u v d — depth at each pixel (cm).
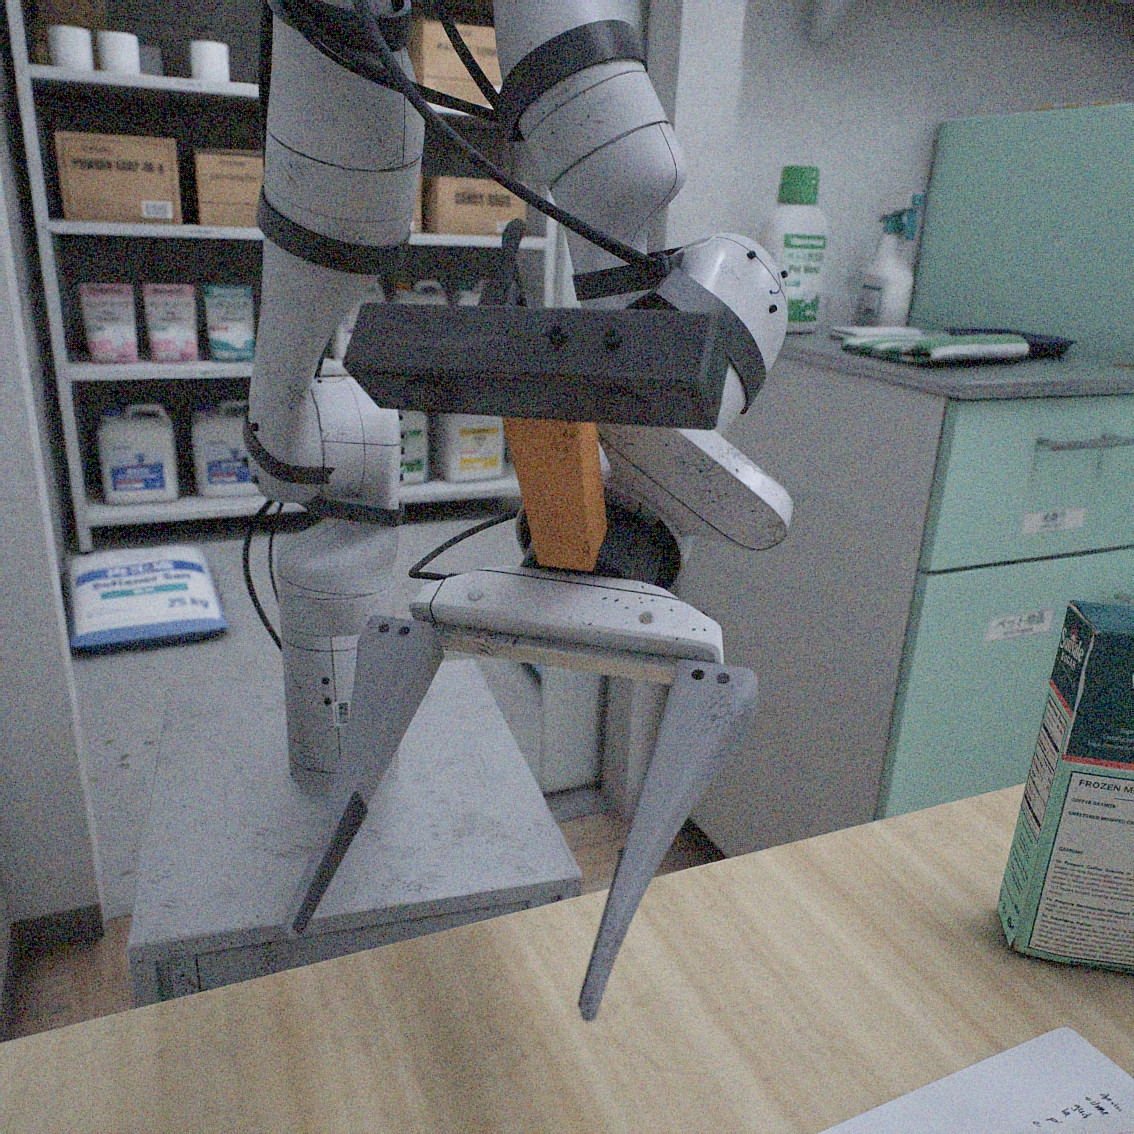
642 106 47.9
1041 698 134.2
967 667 125.9
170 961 64.2
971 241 159.3
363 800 35.1
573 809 188.8
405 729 37.6
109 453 316.8
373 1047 41.2
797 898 51.6
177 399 349.9
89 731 209.1
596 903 50.5
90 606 247.3
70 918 148.1
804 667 141.6
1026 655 129.9
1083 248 141.1
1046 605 128.1
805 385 134.8
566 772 192.3
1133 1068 41.9
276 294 62.6
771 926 49.4
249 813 77.1
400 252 62.4
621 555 38.4
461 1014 43.1
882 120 159.7
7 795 138.5
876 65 156.0
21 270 273.3
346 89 53.4
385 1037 41.8
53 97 306.4
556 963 46.3
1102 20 170.8
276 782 81.4
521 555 329.6
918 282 170.7
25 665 133.7
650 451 37.0
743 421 149.3
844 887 52.6
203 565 278.7
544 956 46.7
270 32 59.0
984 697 129.2
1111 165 135.8
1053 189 144.5
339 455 70.5
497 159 367.5
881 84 157.4
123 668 237.8
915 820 58.9
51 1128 37.0
